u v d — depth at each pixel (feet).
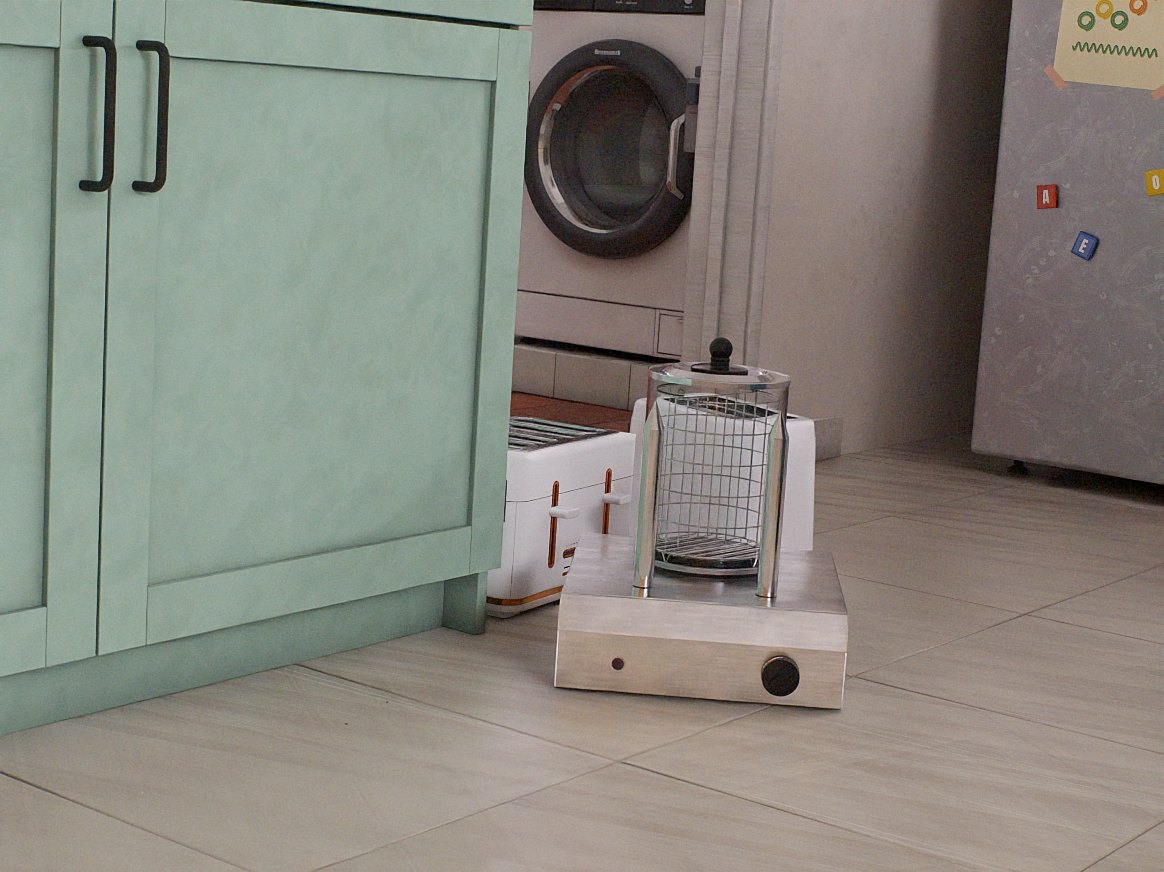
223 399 6.640
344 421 7.109
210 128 6.430
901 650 8.123
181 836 5.631
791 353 12.163
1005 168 12.076
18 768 6.093
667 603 7.240
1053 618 8.824
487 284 7.577
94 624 6.310
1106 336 11.782
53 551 6.142
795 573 7.788
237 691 7.007
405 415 7.358
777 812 6.134
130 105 6.132
